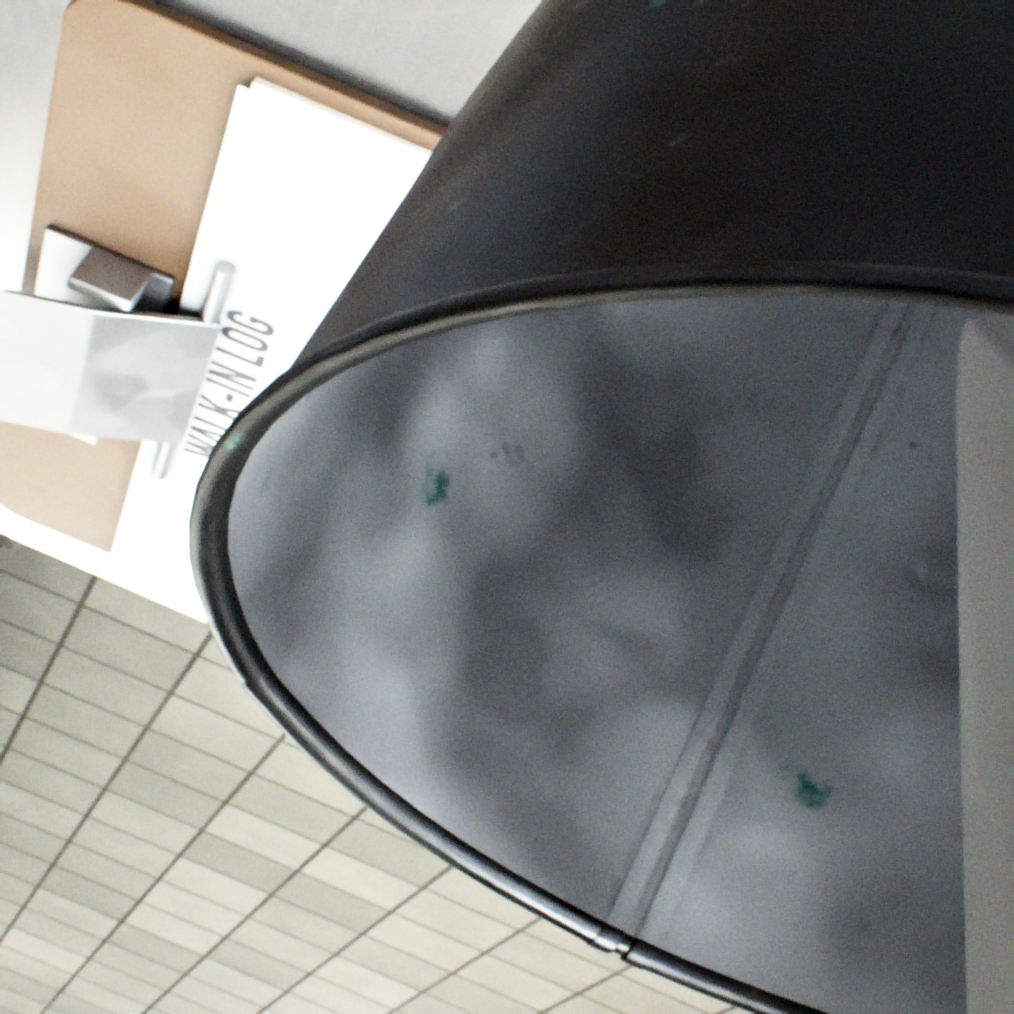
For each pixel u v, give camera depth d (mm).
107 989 4150
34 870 3668
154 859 3416
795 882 179
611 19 124
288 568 151
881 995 173
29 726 3098
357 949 3460
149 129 412
